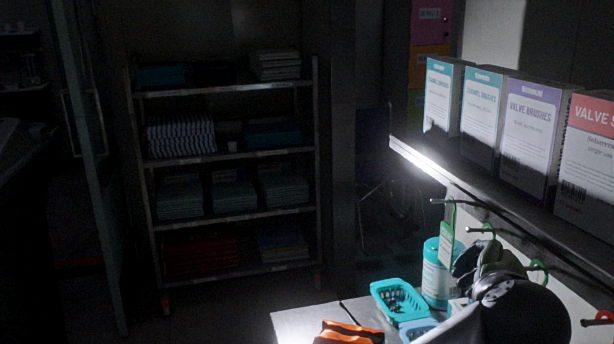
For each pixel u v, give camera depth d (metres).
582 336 0.947
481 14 1.147
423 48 3.466
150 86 2.349
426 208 3.890
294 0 2.839
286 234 2.913
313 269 2.848
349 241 2.757
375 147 3.509
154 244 2.546
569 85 0.727
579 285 0.603
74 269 3.181
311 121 2.934
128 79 2.242
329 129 2.554
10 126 2.084
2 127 2.075
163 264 2.841
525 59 1.016
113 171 2.650
